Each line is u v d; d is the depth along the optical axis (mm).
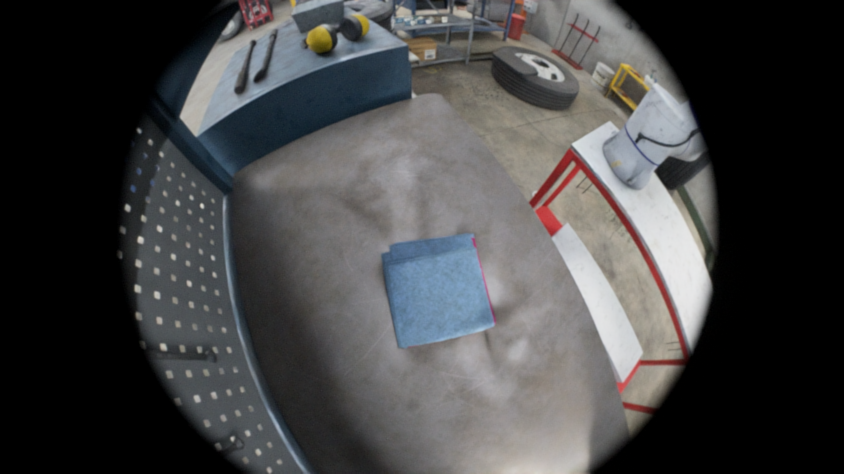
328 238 412
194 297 251
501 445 259
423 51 1862
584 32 1986
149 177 191
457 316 343
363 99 572
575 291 369
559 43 2567
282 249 402
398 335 331
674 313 338
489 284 380
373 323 354
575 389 292
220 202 433
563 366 314
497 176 467
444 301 352
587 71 2440
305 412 283
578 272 920
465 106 1807
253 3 3319
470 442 267
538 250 403
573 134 1740
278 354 323
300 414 280
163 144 229
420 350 338
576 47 2325
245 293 364
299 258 395
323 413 285
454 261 378
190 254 277
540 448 246
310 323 350
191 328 213
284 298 365
